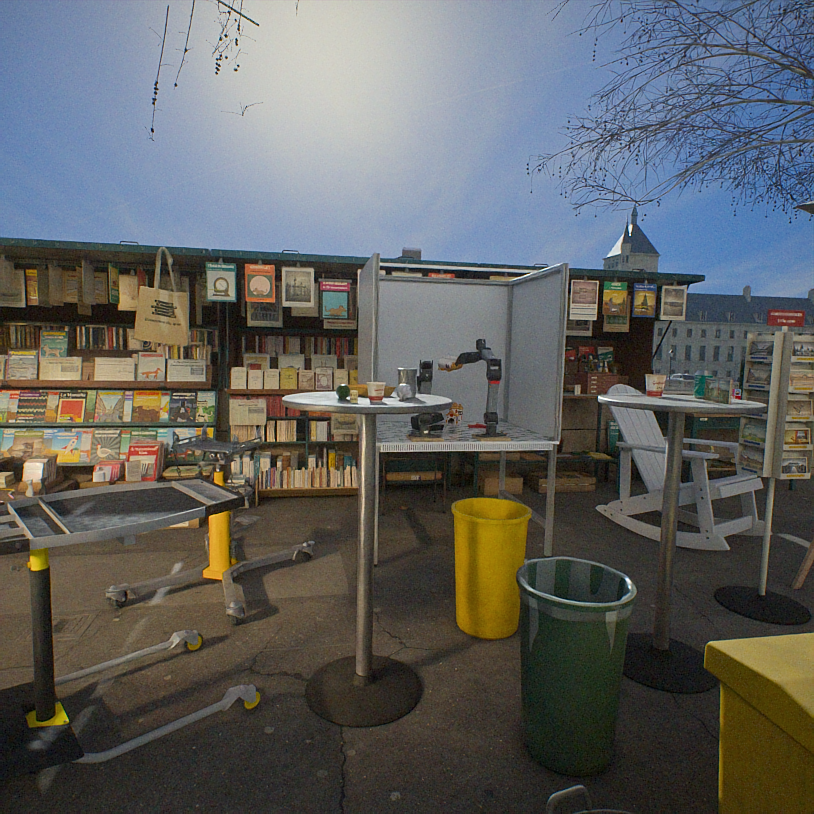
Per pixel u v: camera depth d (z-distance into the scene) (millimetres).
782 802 1018
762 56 5752
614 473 5634
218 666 2210
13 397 4422
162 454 4315
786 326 2716
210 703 1981
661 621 2272
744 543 3807
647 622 2651
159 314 3979
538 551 3562
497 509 2695
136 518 1751
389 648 2369
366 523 1993
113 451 4433
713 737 1865
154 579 2778
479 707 1991
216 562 2913
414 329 4060
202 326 5300
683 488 3675
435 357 4108
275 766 1691
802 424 2701
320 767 1691
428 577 3116
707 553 3597
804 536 3987
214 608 2695
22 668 2170
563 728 1655
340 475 4659
